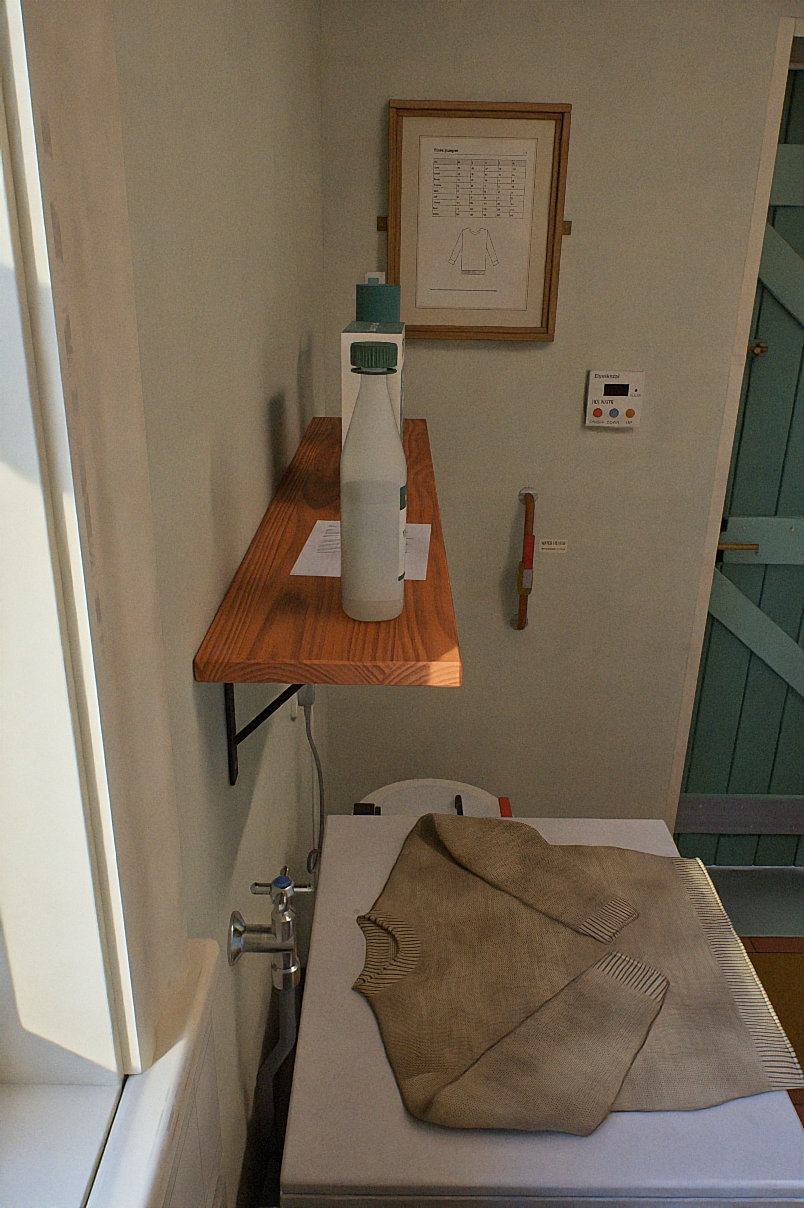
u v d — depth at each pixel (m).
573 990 1.057
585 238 1.761
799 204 1.973
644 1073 0.960
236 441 0.851
